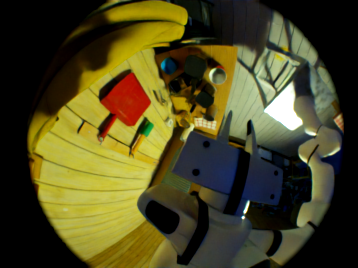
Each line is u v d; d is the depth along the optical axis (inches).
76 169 6.33
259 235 2.88
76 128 5.98
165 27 4.45
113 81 9.14
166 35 6.55
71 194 4.44
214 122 28.09
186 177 2.46
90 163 9.01
